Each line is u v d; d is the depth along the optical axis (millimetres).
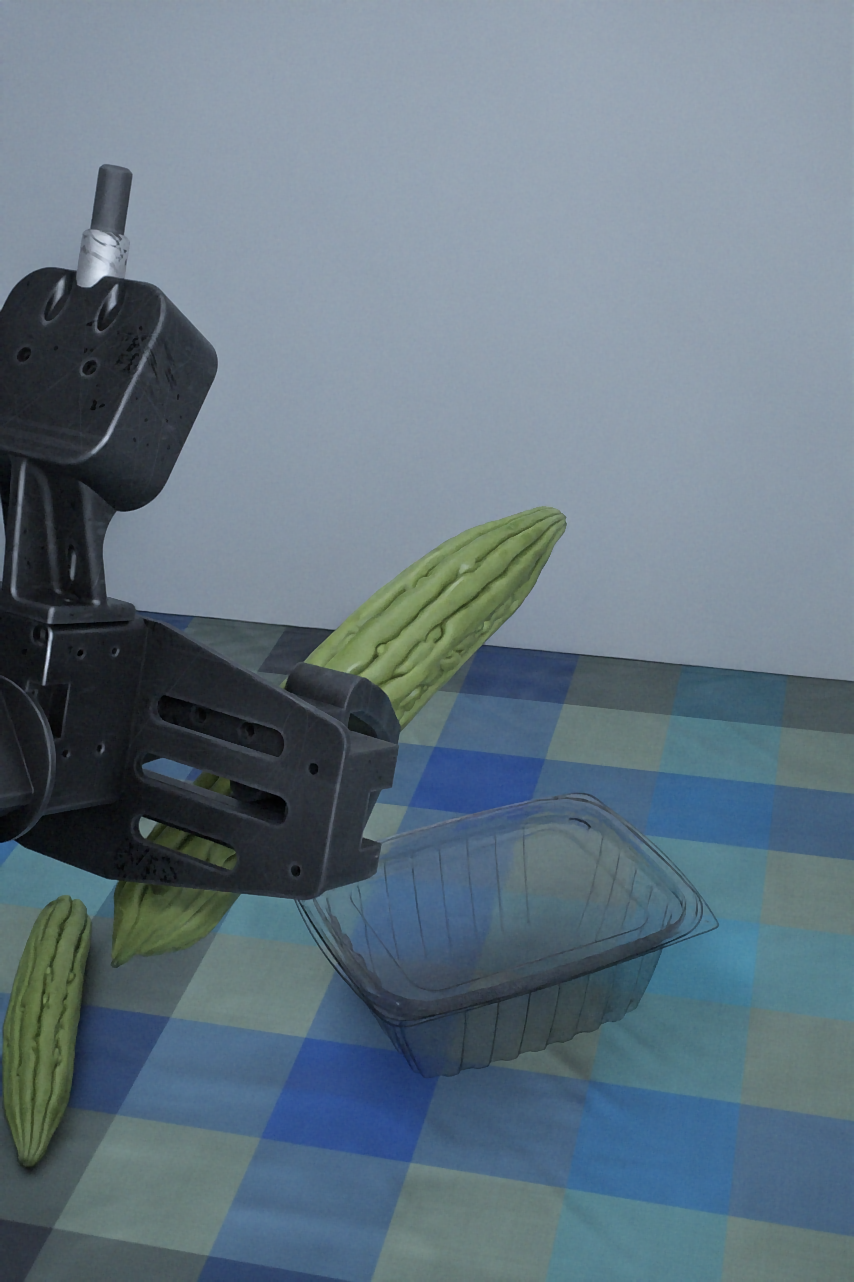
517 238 1146
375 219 1162
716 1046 899
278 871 408
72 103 1174
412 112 1124
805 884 1022
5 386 400
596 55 1082
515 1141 841
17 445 392
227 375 1239
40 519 401
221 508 1290
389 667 519
